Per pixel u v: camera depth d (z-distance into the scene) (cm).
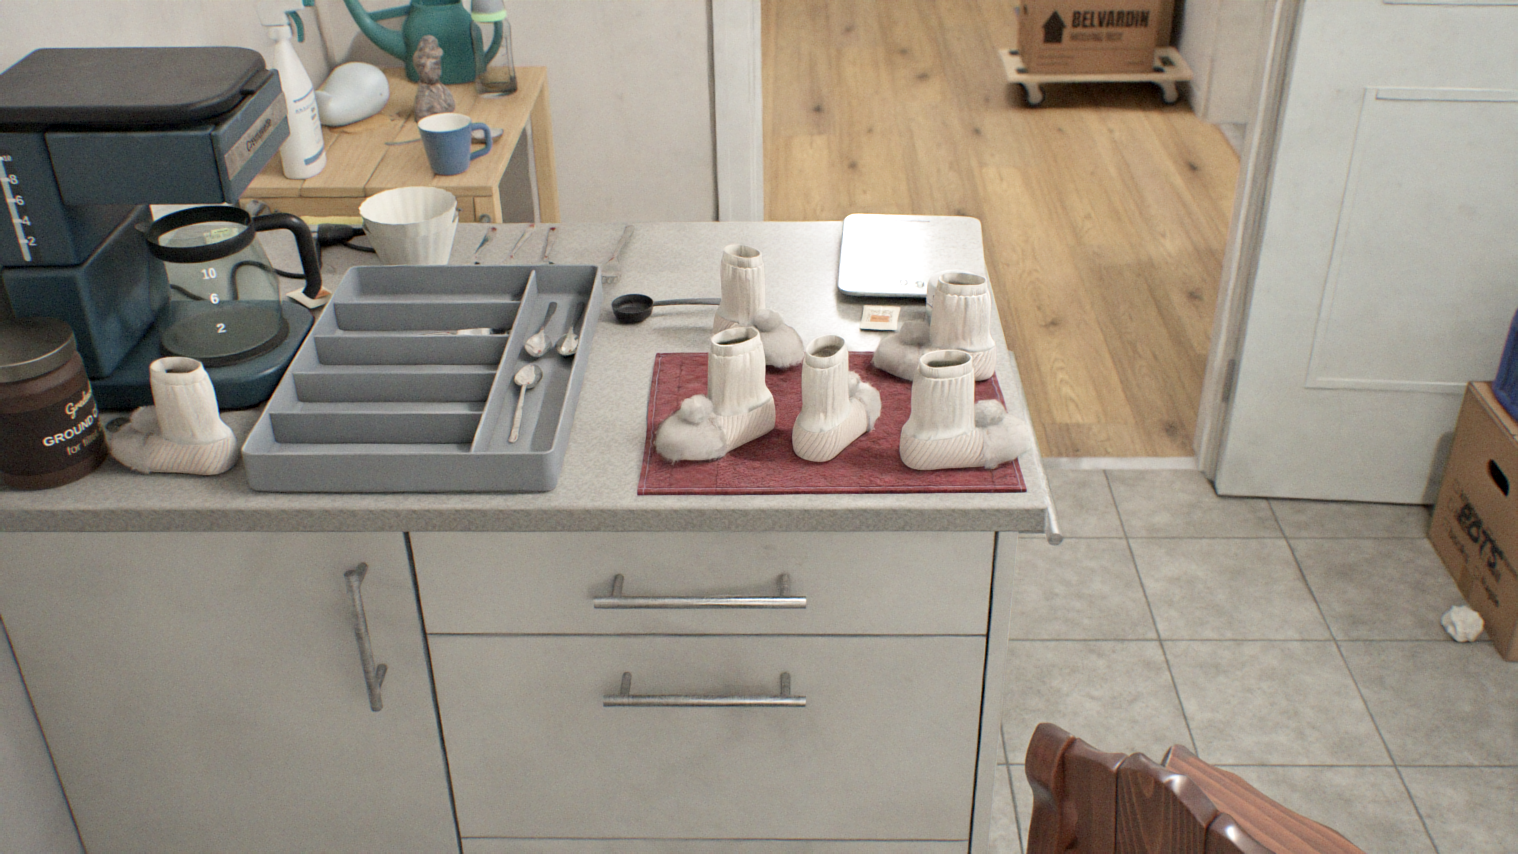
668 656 147.9
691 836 161.1
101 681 151.2
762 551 140.8
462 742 154.6
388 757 155.9
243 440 145.5
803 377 136.4
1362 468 285.0
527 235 185.1
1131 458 304.4
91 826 162.3
